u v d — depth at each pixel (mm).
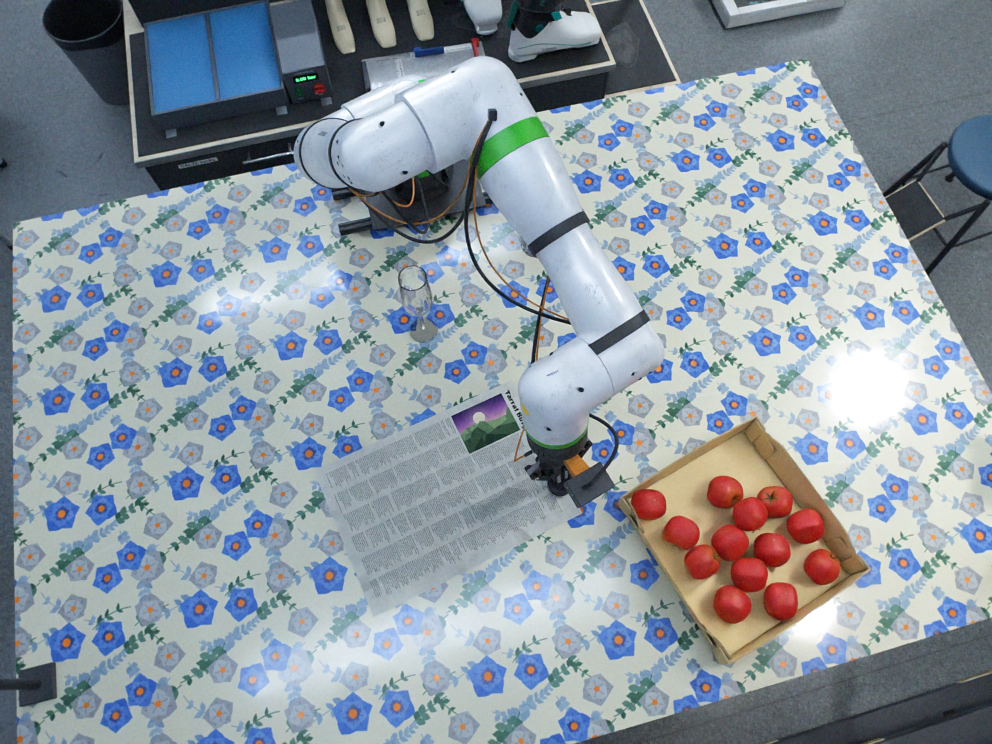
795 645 1294
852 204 1653
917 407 1466
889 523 1377
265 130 2265
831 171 1688
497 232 1624
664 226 1630
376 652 1291
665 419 1457
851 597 1325
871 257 1599
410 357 1509
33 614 1314
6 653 2072
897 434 1444
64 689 1266
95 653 1289
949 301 2505
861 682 2043
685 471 1413
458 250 1606
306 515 1384
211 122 2274
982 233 2611
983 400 1471
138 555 1355
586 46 2382
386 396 1476
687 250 1606
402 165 1056
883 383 1486
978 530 1371
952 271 2551
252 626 1308
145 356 1510
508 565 1349
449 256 1600
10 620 2107
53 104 2843
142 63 2369
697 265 1591
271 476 1413
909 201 2402
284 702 1260
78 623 1309
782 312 1548
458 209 1616
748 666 1281
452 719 1250
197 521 1380
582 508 1389
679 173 1685
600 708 1256
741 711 2016
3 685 1162
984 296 2513
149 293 1567
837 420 1455
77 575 1341
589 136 1726
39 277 1582
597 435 1444
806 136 1726
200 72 2244
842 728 1890
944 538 1366
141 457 1427
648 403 1470
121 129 2793
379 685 1270
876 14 3022
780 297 1561
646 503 1328
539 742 1236
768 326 1535
